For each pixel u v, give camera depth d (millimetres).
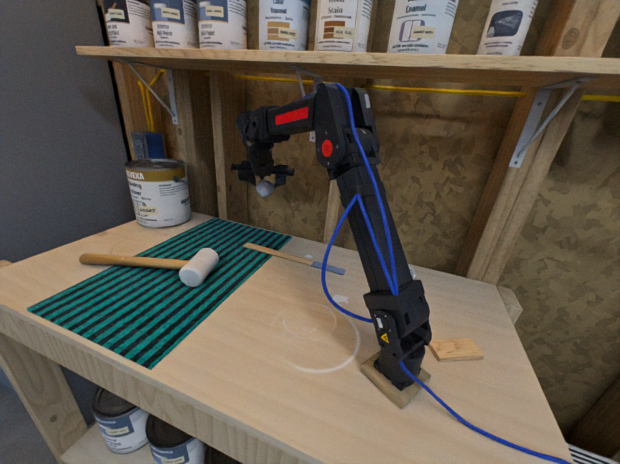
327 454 334
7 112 709
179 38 647
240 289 614
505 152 667
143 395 441
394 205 884
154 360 428
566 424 957
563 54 521
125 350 440
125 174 1043
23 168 763
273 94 889
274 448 355
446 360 473
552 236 759
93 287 573
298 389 408
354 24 509
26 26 707
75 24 800
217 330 499
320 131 402
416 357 386
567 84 468
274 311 557
